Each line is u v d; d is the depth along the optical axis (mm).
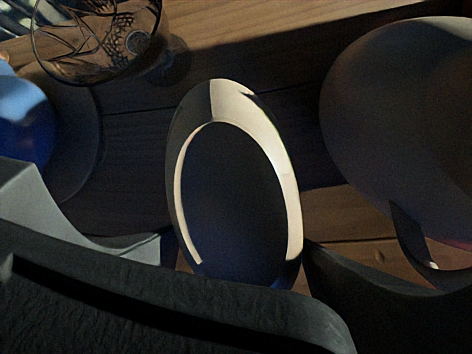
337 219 169
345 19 222
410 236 85
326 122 146
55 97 319
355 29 215
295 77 225
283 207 69
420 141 90
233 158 82
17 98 238
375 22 209
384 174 103
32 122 232
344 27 220
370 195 115
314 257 68
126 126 277
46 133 242
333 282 55
